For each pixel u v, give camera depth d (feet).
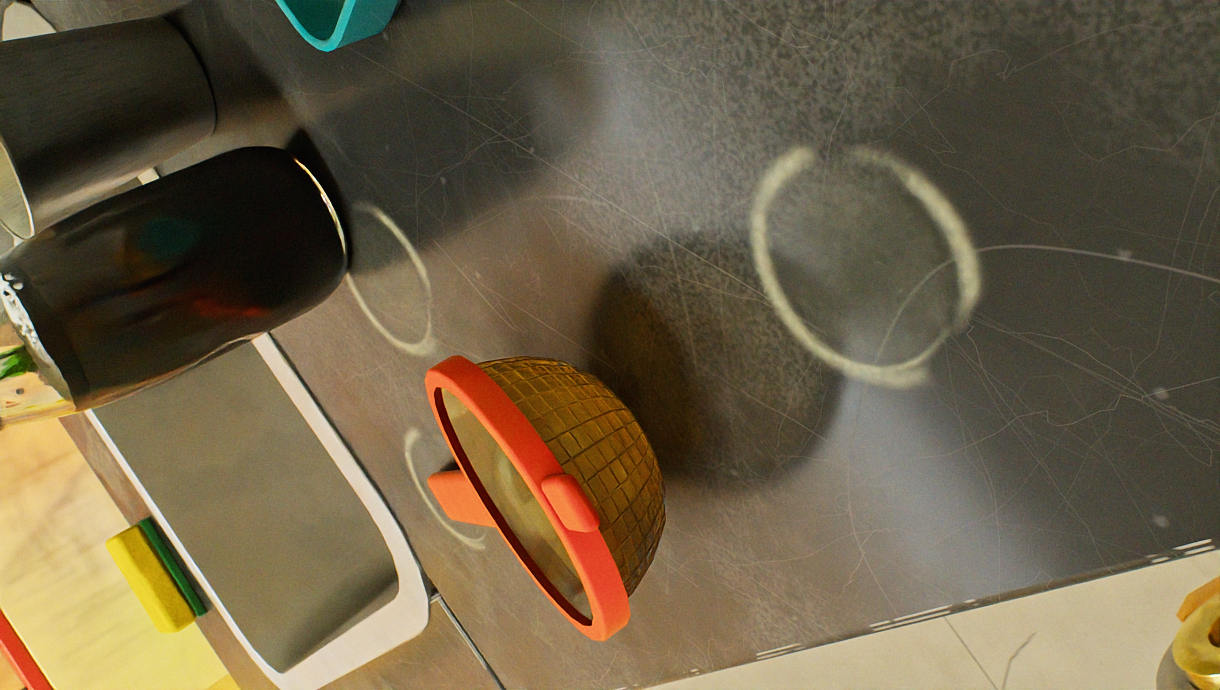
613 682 1.319
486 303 1.116
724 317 0.864
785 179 0.752
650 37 0.781
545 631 1.391
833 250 0.751
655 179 0.847
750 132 0.755
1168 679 2.822
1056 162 0.606
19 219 1.328
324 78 1.138
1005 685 5.067
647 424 1.011
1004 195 0.638
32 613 8.798
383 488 1.561
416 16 0.971
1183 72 0.537
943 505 0.790
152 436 2.753
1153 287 0.599
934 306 0.712
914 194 0.683
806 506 0.901
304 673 2.394
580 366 1.046
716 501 0.989
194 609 2.848
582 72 0.849
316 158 1.235
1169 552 0.672
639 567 0.919
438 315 1.202
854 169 0.707
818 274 0.772
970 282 0.683
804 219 0.757
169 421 2.781
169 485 2.729
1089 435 0.673
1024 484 0.727
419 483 1.459
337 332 1.420
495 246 1.054
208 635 3.017
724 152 0.781
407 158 1.094
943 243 0.684
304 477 2.864
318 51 1.121
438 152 1.049
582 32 0.828
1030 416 0.698
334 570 2.809
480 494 1.099
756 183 0.773
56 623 8.844
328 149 1.204
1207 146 0.545
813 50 0.686
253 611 2.703
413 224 1.148
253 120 1.305
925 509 0.804
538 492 0.836
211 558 2.708
